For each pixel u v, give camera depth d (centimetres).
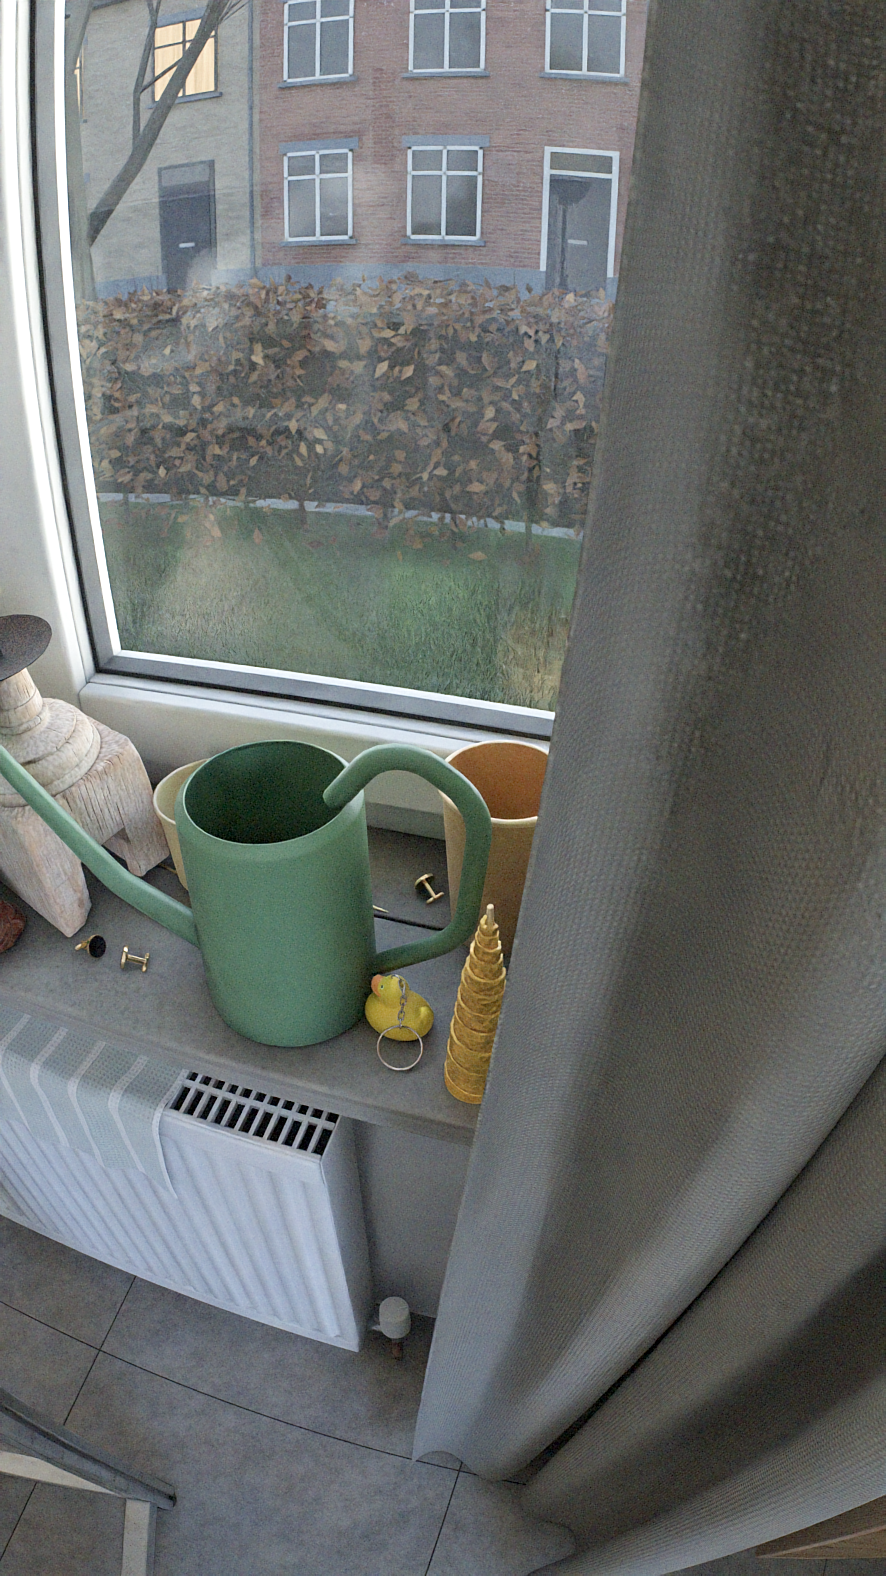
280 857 47.3
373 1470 105.7
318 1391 116.0
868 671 19.3
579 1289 46.2
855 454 19.4
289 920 50.1
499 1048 32.5
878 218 15.9
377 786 69.1
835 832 21.0
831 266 17.5
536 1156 44.3
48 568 64.6
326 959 53.2
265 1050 57.0
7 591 67.0
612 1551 53.3
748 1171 28.9
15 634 57.4
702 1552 38.8
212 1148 76.6
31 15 38.2
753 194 16.9
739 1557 90.6
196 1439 107.6
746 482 22.0
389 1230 103.5
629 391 18.8
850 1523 66.7
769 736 25.1
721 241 17.7
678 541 23.2
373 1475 105.0
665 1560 43.6
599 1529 83.8
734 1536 34.9
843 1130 27.1
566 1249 48.1
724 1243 33.6
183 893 68.4
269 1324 112.9
